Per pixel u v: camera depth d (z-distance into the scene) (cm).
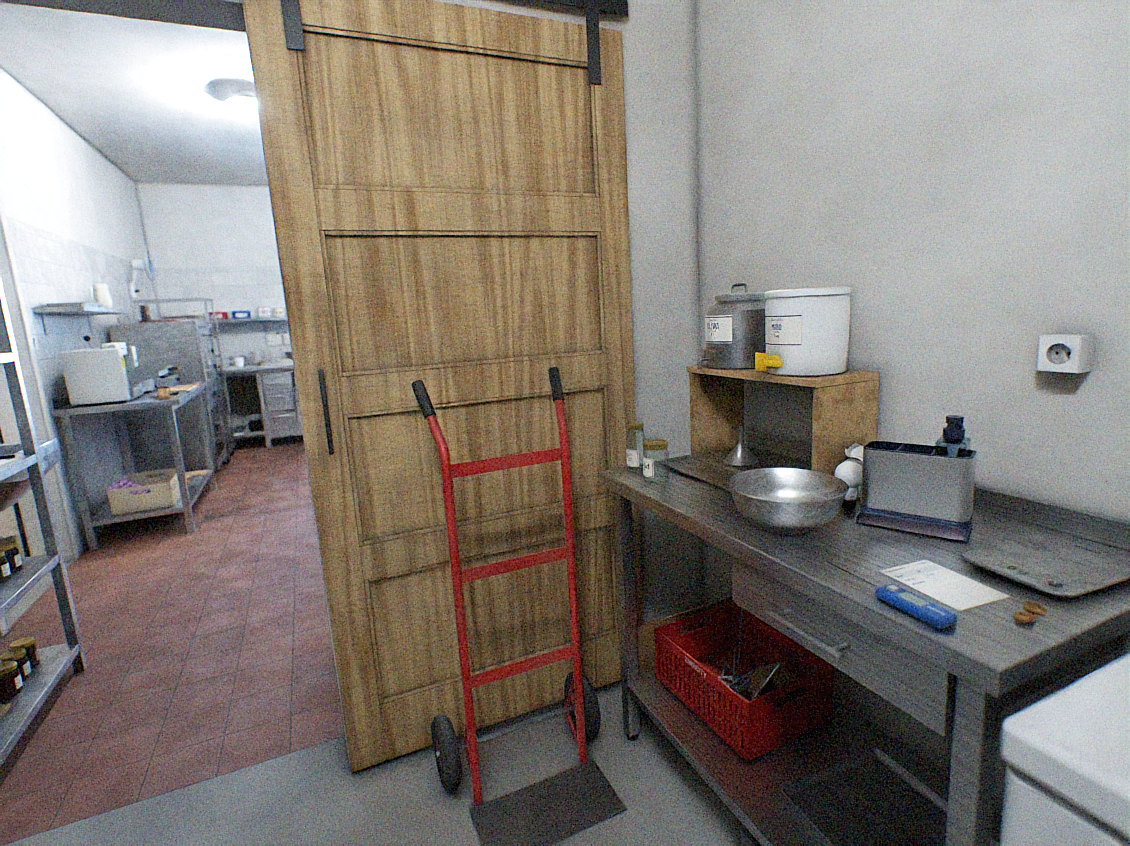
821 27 148.5
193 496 412.8
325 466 159.3
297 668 231.1
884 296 141.8
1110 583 89.1
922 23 125.7
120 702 215.8
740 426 172.6
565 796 162.9
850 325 151.6
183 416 491.5
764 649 178.2
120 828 160.8
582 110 176.6
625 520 169.6
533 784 167.6
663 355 204.6
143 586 313.3
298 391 154.0
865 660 94.1
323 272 152.4
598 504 196.9
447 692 183.8
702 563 225.3
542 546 191.9
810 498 126.7
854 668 96.4
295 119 145.0
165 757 186.7
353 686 171.1
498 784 168.9
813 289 135.2
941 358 130.9
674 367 207.2
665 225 197.6
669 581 219.8
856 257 147.5
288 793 169.7
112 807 168.1
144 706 212.7
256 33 139.2
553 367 165.3
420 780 171.9
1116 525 104.0
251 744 190.4
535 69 169.0
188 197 643.8
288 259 148.7
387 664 175.9
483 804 161.7
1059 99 105.5
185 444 494.9
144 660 242.6
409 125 157.3
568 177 177.8
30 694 203.4
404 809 162.0
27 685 208.8
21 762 187.9
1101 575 91.3
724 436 185.6
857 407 139.9
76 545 357.8
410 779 172.4
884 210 139.0
